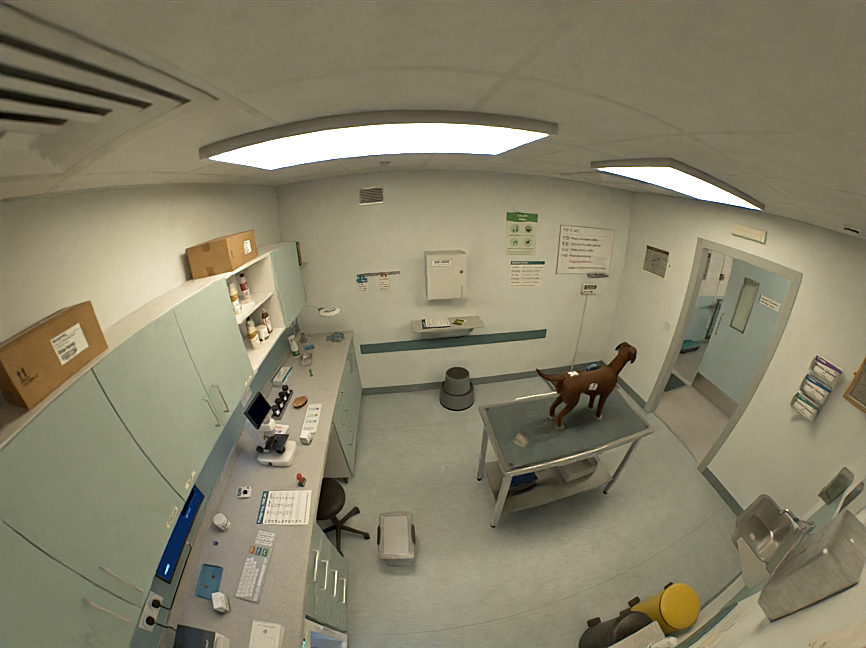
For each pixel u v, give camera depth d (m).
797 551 0.276
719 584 0.911
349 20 0.230
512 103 0.600
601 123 0.637
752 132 0.298
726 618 0.440
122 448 0.439
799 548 0.279
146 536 0.415
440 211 2.586
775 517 0.701
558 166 1.716
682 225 2.066
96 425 0.369
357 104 0.591
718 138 0.425
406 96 0.566
